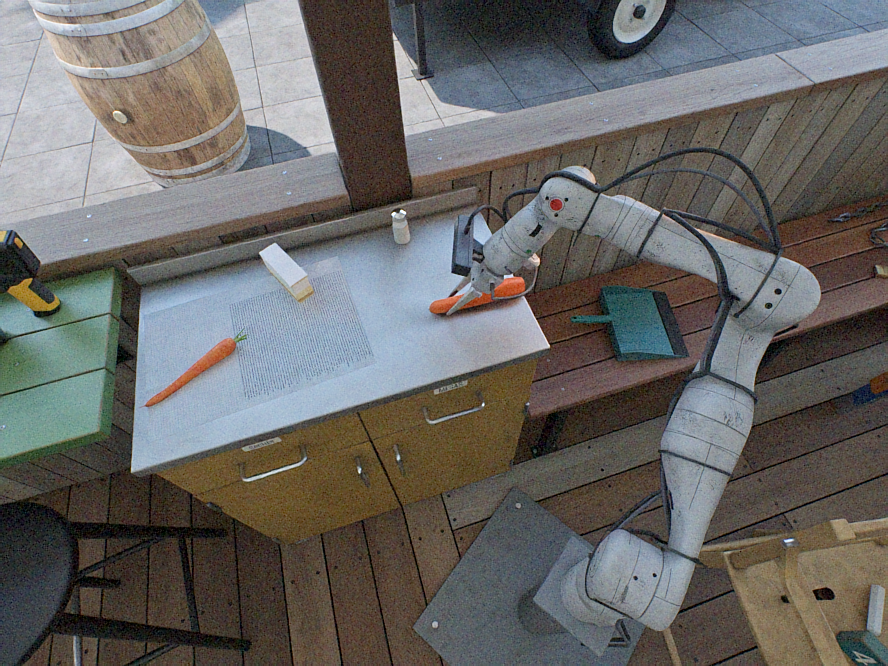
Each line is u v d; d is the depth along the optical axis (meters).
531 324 0.949
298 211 1.033
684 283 1.555
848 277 1.546
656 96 1.193
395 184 1.065
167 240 0.991
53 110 3.057
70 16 1.862
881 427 1.729
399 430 1.048
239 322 0.976
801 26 3.319
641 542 0.620
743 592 0.972
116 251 0.975
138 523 1.631
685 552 0.588
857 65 1.239
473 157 1.086
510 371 0.978
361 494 1.327
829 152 1.489
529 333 0.938
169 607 1.489
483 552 1.533
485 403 1.074
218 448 0.836
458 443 1.234
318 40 0.783
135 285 1.082
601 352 1.424
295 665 1.396
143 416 0.868
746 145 1.346
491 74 3.116
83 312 0.941
